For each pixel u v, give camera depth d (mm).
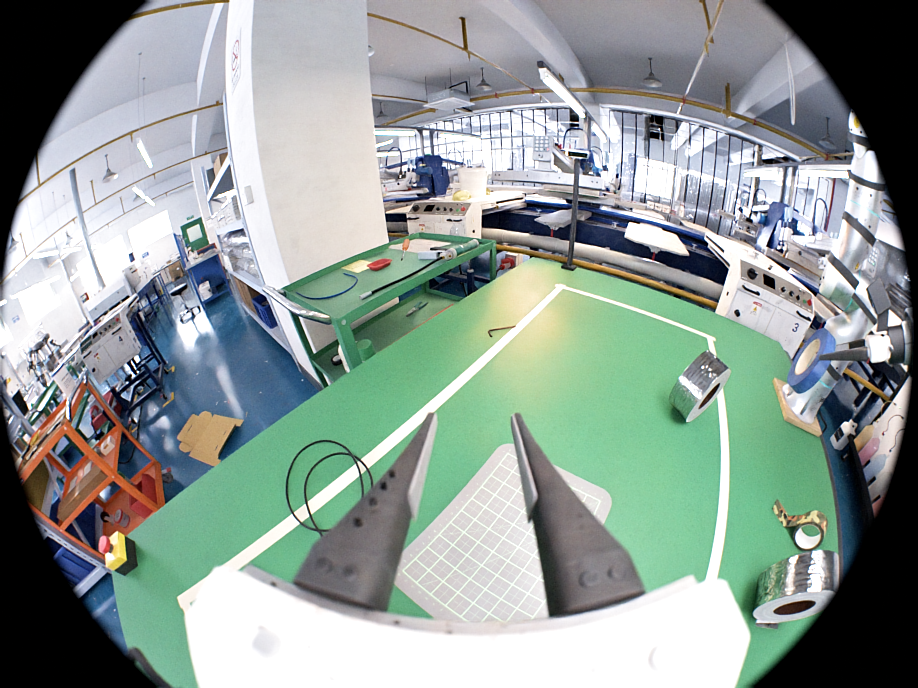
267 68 480
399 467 83
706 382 333
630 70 2843
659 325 700
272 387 1681
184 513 261
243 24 304
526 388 544
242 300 2666
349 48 664
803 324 561
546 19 1794
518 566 261
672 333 660
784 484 194
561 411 484
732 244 1126
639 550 240
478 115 6801
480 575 256
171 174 4468
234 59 452
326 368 1037
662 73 2428
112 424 894
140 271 2884
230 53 450
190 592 142
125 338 1064
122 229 4236
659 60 2019
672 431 396
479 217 1836
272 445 434
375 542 50
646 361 572
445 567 268
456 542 299
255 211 926
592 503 321
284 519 311
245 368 1879
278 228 865
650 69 2479
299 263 1001
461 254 1043
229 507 305
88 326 2047
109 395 1218
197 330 2623
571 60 2793
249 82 477
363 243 1242
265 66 468
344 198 1058
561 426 454
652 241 1336
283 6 316
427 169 3244
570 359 608
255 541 266
